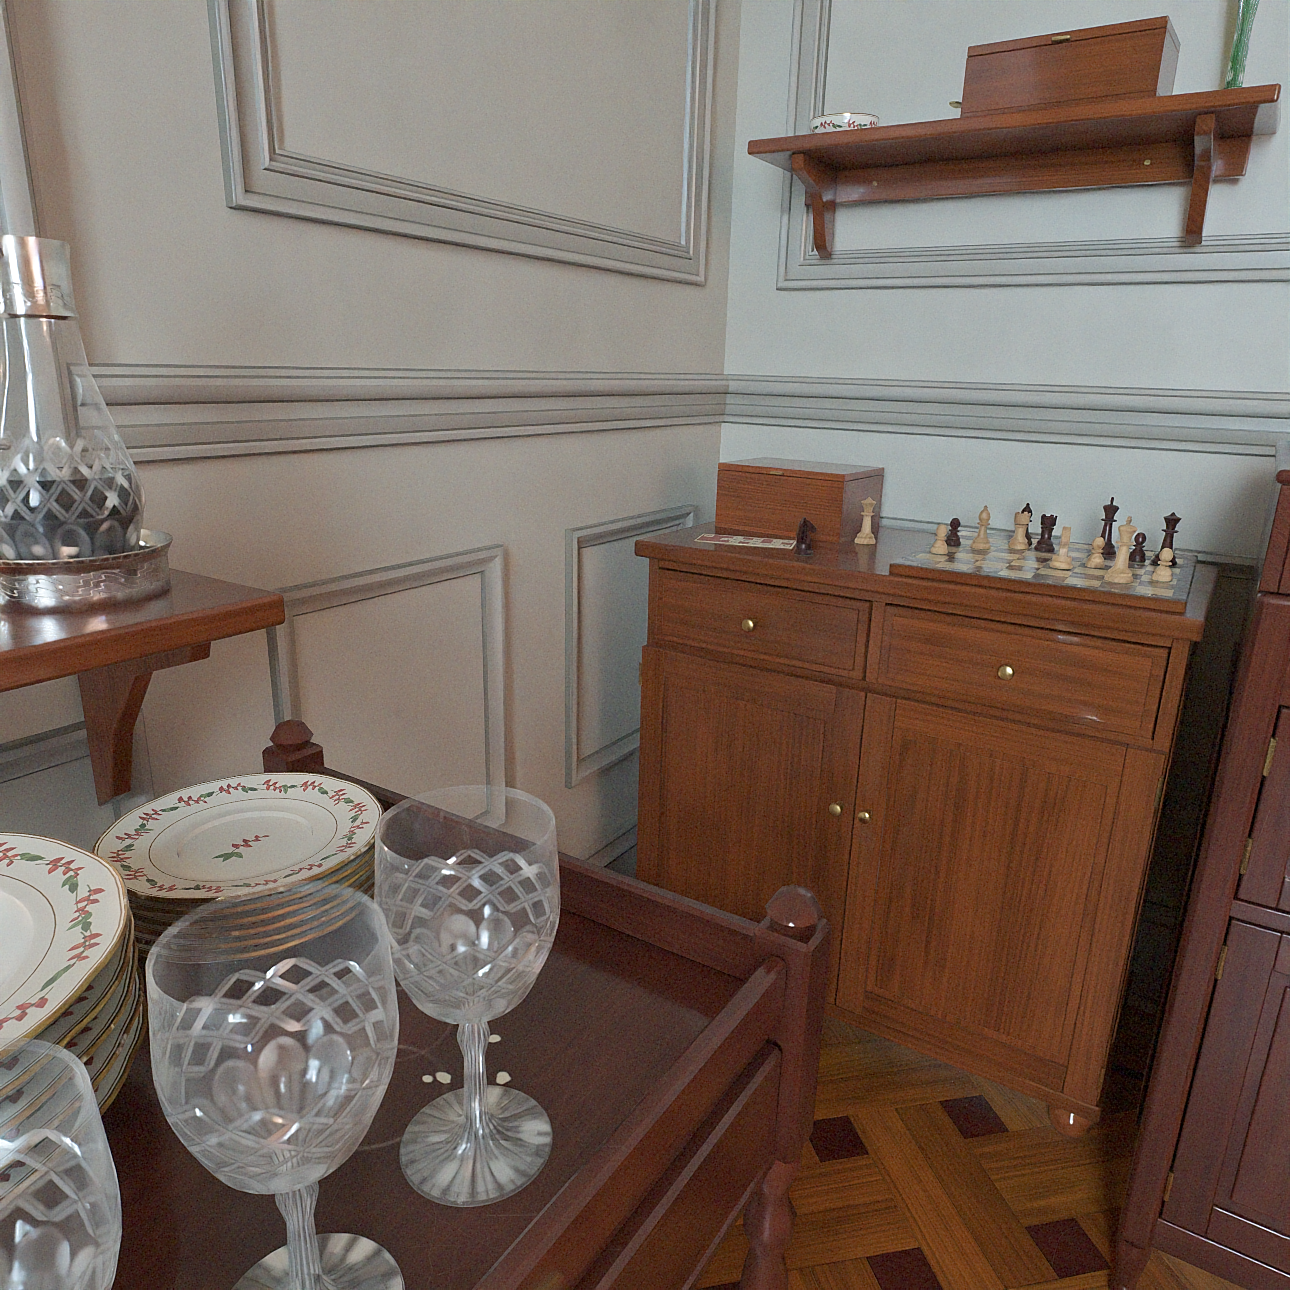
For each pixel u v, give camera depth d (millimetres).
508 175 1293
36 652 640
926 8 1550
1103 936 1286
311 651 1156
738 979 537
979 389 1620
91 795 956
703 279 1733
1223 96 1197
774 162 1596
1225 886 980
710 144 1704
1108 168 1427
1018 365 1599
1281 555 889
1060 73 1302
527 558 1475
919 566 1311
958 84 1550
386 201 1121
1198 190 1335
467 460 1325
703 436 1870
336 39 1037
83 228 856
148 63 878
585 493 1573
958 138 1398
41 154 818
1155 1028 1137
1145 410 1494
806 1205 1288
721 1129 456
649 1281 412
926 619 1328
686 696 1569
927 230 1627
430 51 1146
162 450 943
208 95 930
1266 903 967
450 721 1392
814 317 1769
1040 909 1327
